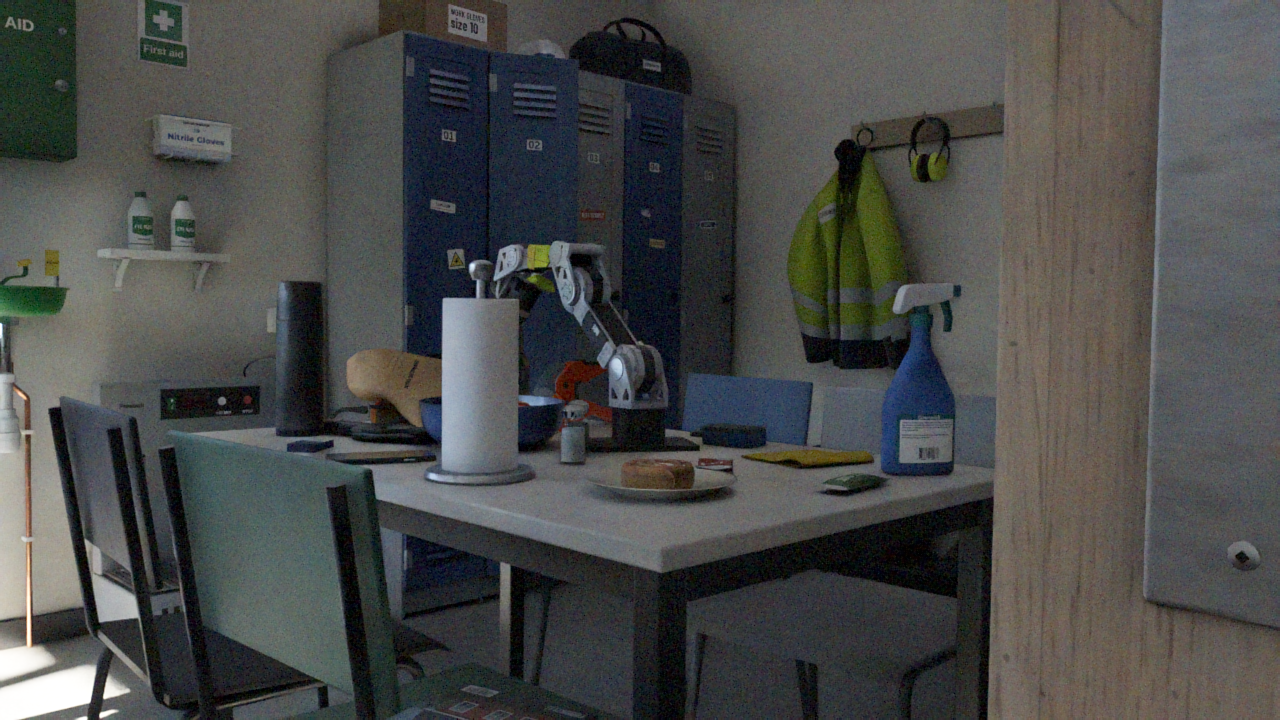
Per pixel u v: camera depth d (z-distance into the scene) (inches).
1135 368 9.97
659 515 44.87
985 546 58.37
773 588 76.30
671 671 40.90
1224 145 9.20
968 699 59.05
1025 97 10.66
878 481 52.78
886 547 52.03
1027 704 10.77
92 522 61.17
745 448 68.32
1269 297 8.97
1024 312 10.71
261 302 132.90
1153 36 9.79
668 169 154.44
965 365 138.89
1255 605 9.09
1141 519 9.95
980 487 55.27
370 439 68.95
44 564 116.69
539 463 60.15
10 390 104.86
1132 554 10.02
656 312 153.86
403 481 53.05
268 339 133.74
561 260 72.40
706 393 96.83
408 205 124.06
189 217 122.48
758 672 109.96
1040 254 10.58
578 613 130.89
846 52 151.39
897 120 144.71
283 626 41.02
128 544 52.04
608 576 43.03
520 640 90.66
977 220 137.25
